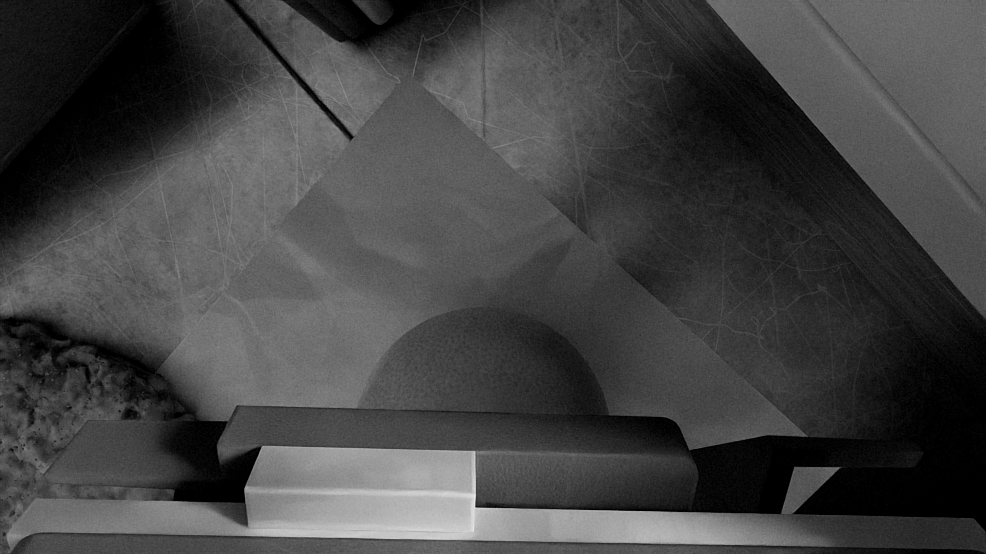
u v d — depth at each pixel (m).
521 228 0.202
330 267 0.207
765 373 0.202
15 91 0.186
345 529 0.070
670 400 0.204
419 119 0.201
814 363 0.201
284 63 0.203
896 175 0.090
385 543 0.068
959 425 0.200
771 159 0.186
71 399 0.201
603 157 0.199
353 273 0.207
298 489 0.068
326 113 0.203
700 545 0.070
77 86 0.204
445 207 0.203
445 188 0.202
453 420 0.080
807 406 0.202
